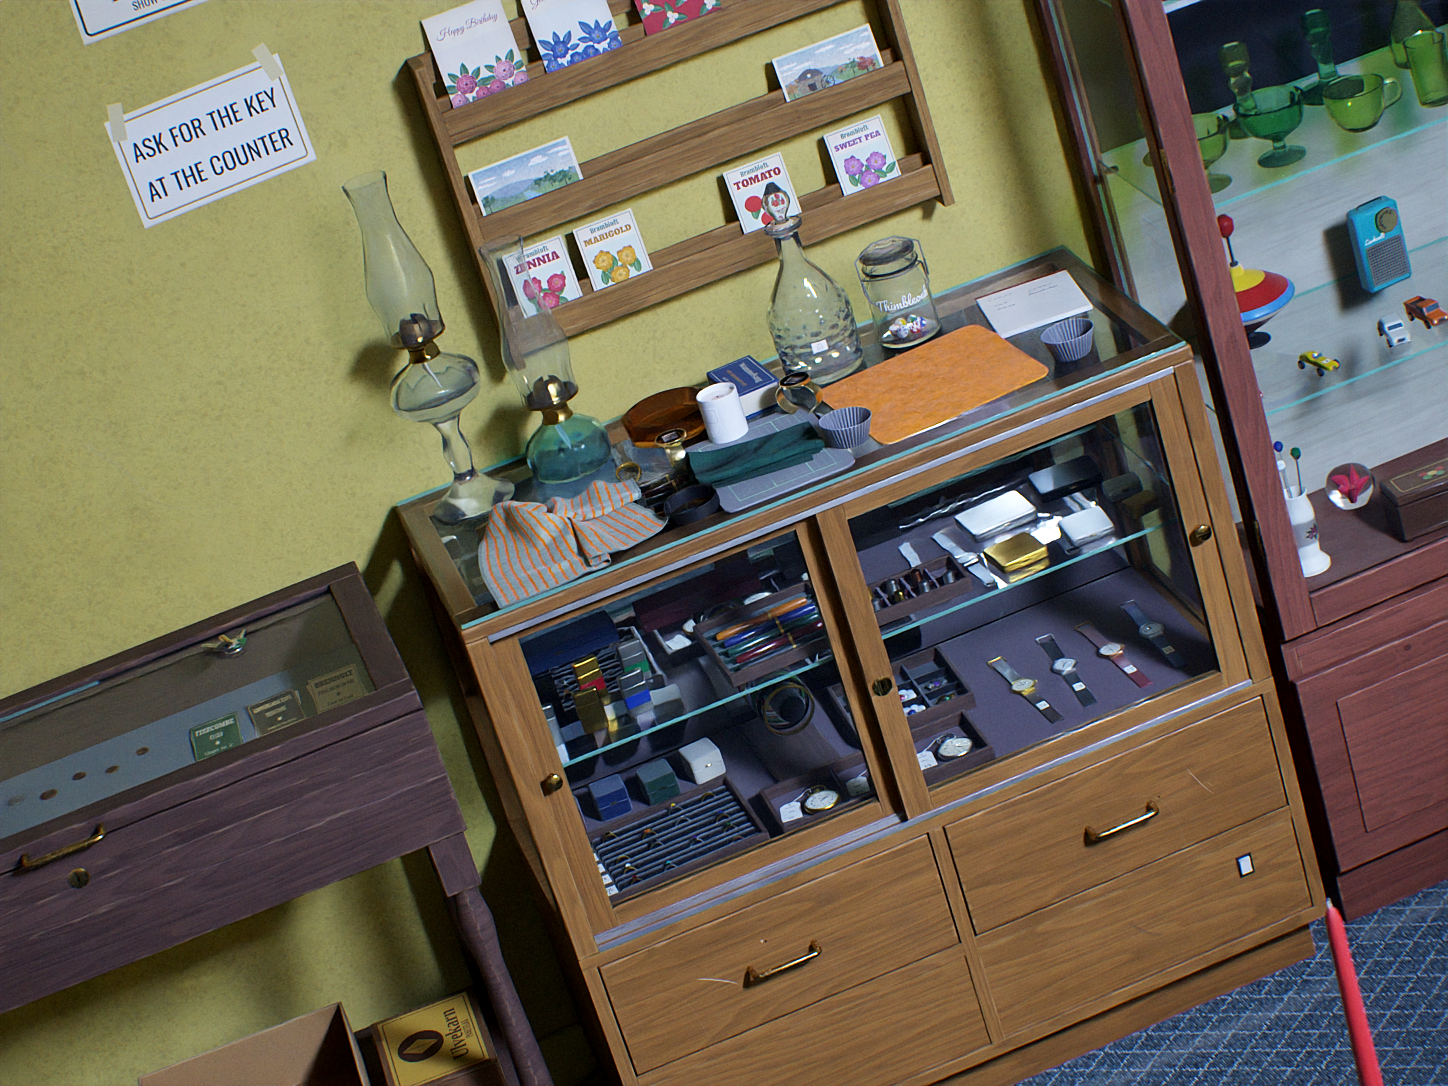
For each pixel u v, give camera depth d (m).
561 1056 5.134
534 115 4.657
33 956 4.342
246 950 4.959
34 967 4.347
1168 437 4.532
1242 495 4.682
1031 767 4.645
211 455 4.700
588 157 4.696
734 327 4.832
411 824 4.414
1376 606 4.790
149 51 4.494
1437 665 4.819
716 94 4.712
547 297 4.704
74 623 4.729
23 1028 4.911
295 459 4.733
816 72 4.698
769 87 4.728
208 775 4.321
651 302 4.722
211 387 4.668
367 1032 4.959
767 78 4.723
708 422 4.615
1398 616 4.804
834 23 4.721
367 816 4.395
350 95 4.583
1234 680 4.681
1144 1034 4.865
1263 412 4.619
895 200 4.763
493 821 4.990
